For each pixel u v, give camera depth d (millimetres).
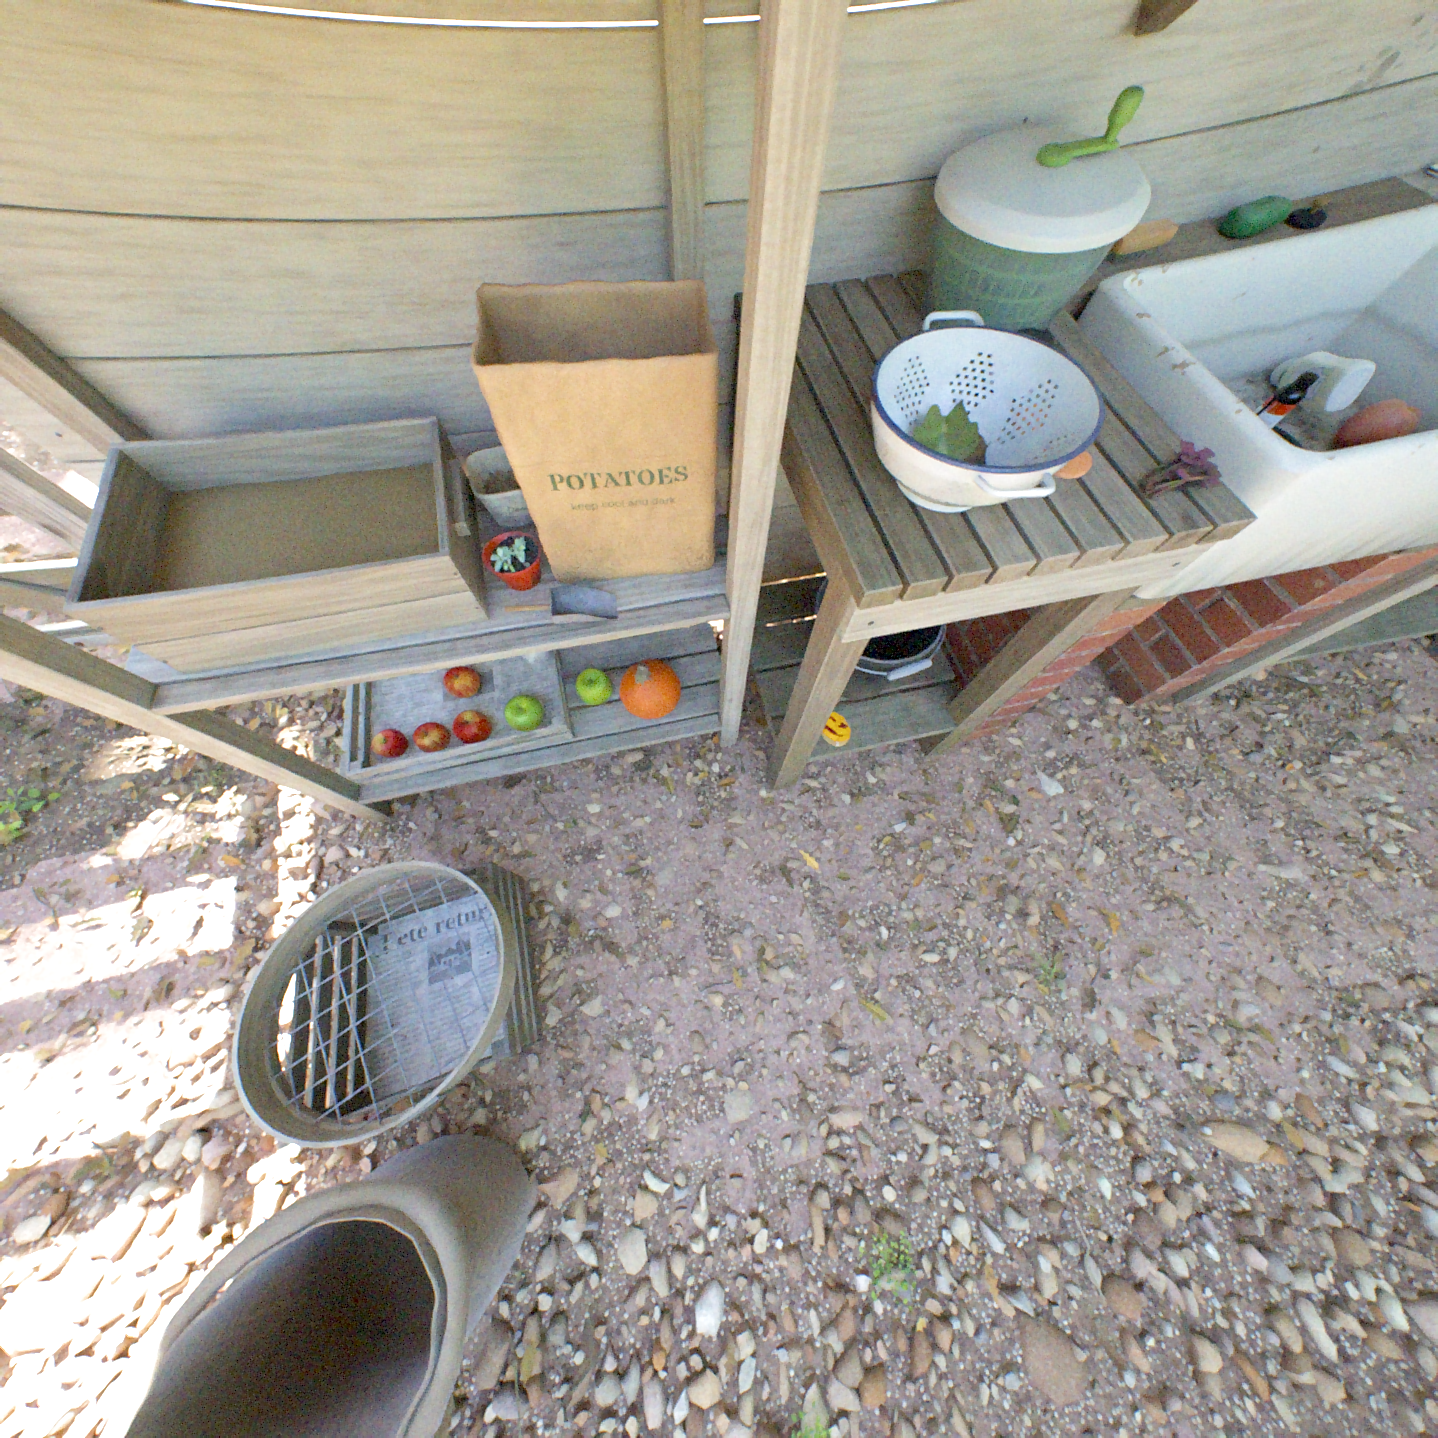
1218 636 1273
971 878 1306
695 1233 1025
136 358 818
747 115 725
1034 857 1343
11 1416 955
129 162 667
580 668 1384
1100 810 1403
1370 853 1379
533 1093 1101
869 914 1269
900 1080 1132
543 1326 979
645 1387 945
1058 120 819
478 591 848
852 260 893
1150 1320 1013
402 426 858
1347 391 987
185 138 657
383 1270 986
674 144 693
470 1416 941
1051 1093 1136
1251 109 883
